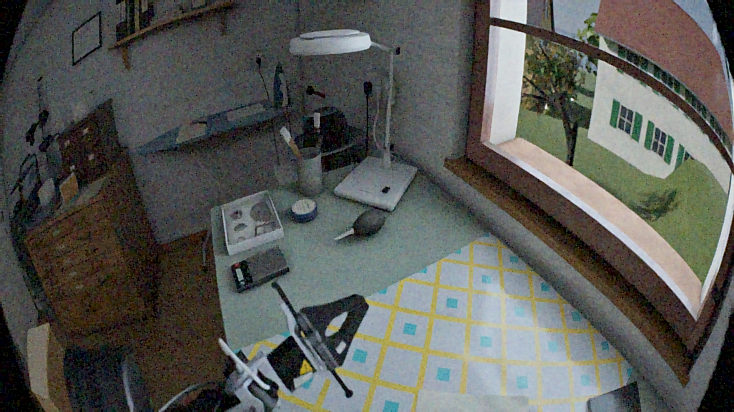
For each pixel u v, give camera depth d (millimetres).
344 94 1530
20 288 684
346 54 1402
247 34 1818
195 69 1723
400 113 1111
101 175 1246
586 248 566
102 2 1055
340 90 1565
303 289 645
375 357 512
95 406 103
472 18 743
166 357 1327
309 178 911
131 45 1369
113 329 1362
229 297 615
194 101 1807
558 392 397
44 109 956
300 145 1195
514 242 741
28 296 852
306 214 824
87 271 1128
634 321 388
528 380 435
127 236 1404
